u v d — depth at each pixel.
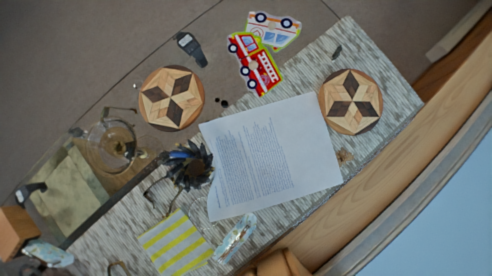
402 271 0.527
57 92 1.494
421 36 1.523
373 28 1.524
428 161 0.741
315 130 0.700
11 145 1.467
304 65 0.714
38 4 1.549
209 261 0.674
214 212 0.676
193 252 0.671
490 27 0.983
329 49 0.718
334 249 0.722
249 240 0.678
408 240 0.611
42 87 1.497
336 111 0.686
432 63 1.465
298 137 0.698
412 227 0.646
